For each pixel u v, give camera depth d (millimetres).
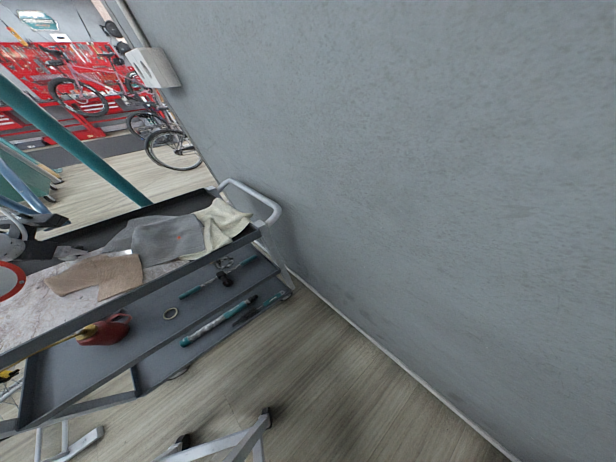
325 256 591
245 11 217
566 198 138
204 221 530
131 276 398
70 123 4438
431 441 684
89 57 4007
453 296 297
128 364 494
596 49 95
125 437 732
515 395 366
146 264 423
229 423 746
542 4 97
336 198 340
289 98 258
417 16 129
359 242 388
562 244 158
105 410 794
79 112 3504
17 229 365
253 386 828
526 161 140
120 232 513
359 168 255
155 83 468
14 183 681
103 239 500
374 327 755
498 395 414
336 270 608
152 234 458
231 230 494
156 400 810
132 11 399
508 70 118
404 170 212
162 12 328
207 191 634
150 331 572
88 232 522
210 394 816
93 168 638
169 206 608
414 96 160
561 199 140
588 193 129
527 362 281
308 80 220
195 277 714
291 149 335
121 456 695
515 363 302
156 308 627
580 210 137
